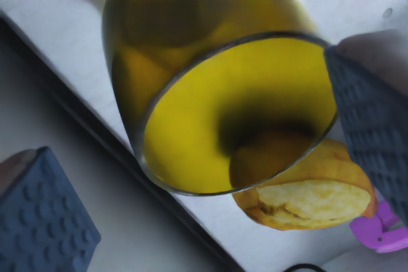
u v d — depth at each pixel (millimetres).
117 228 258
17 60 245
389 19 256
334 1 231
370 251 523
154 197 373
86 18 190
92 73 212
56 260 76
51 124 242
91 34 196
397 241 427
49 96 259
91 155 277
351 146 83
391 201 66
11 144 190
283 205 273
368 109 61
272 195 266
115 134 249
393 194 66
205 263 432
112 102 230
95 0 185
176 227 393
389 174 64
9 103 207
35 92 243
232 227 382
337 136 331
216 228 373
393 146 56
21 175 75
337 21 243
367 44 68
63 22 188
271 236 424
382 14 251
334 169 273
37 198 76
